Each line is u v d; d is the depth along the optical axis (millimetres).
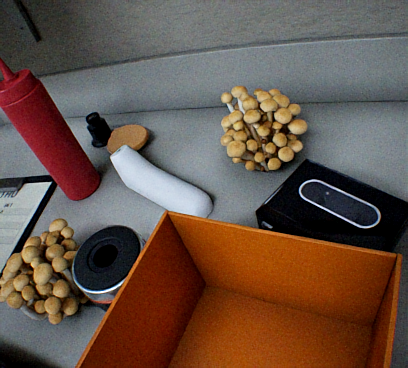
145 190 398
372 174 346
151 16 440
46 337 310
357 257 182
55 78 548
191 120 500
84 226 404
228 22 419
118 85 525
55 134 375
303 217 296
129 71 499
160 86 505
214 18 420
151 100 530
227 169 408
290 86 446
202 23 429
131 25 457
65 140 389
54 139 377
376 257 175
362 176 348
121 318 200
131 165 407
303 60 413
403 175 334
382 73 393
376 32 374
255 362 247
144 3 428
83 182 425
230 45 443
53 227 334
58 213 434
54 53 529
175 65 470
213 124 479
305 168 335
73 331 308
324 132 409
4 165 562
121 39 479
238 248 229
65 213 430
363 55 384
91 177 434
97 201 430
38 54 538
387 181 334
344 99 436
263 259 226
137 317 216
